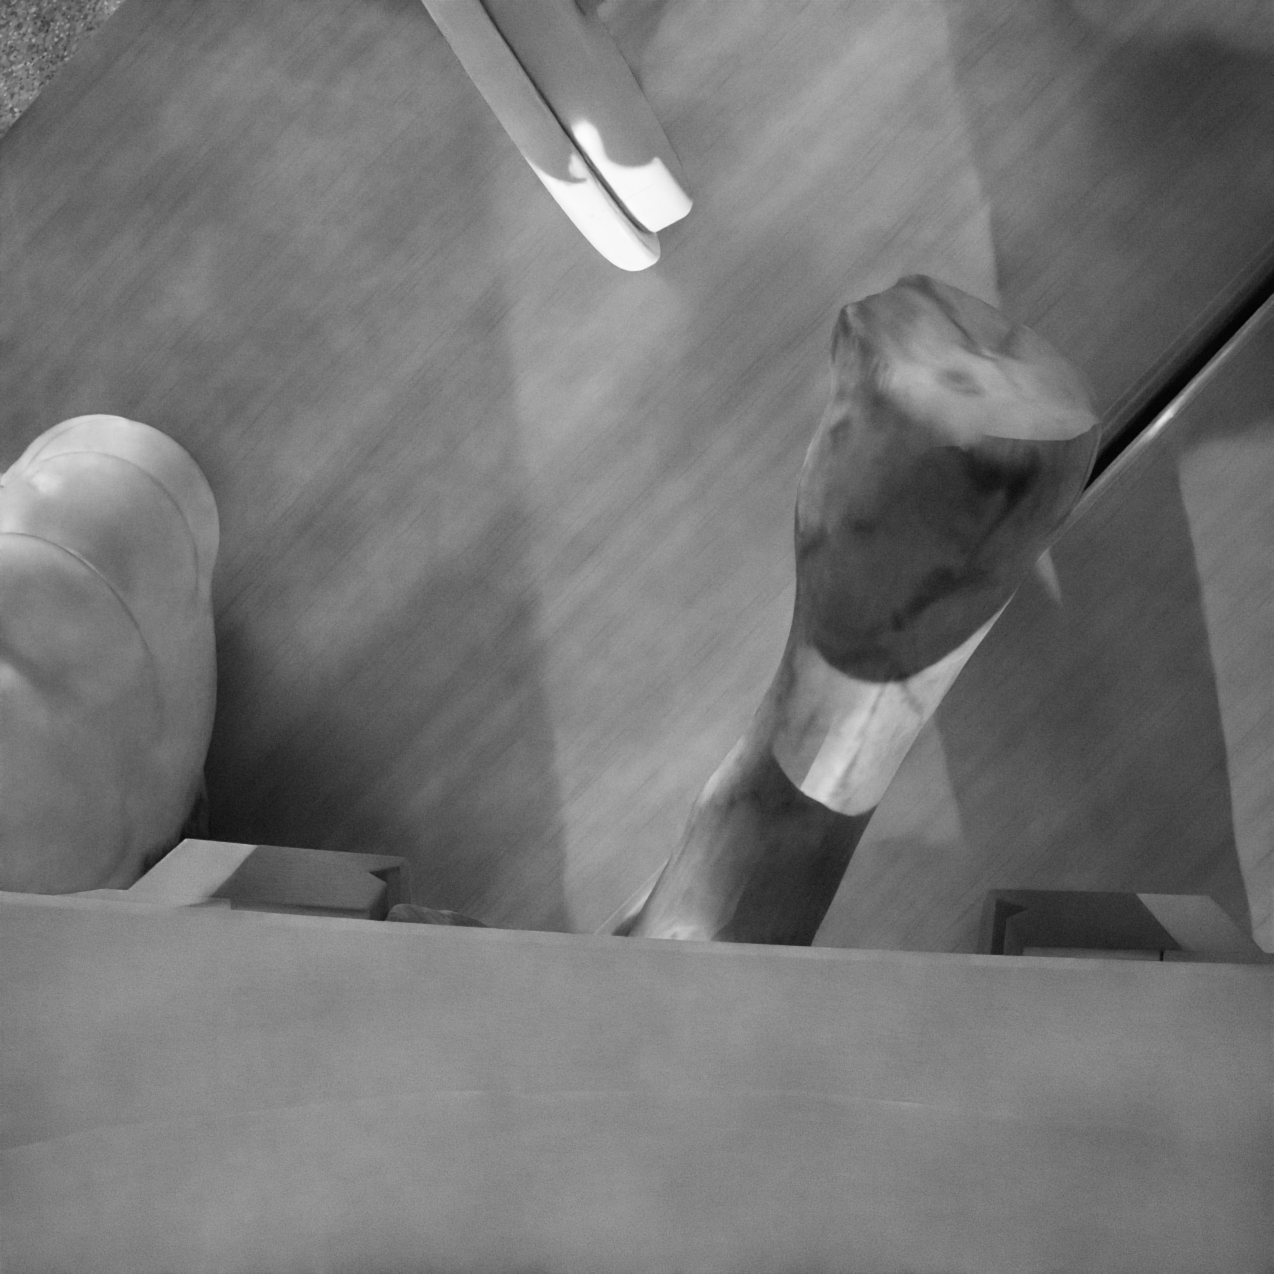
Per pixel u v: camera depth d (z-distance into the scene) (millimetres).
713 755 202
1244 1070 67
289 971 74
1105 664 189
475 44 164
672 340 213
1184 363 194
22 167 253
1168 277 195
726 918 118
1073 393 113
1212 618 187
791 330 208
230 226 238
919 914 191
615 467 212
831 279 208
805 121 213
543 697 210
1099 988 76
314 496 225
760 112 215
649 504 210
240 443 230
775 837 117
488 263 223
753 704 201
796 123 213
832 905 194
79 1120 58
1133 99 200
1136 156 199
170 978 72
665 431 211
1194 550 189
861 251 207
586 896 203
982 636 115
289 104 238
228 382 233
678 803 202
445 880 209
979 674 194
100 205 246
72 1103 59
